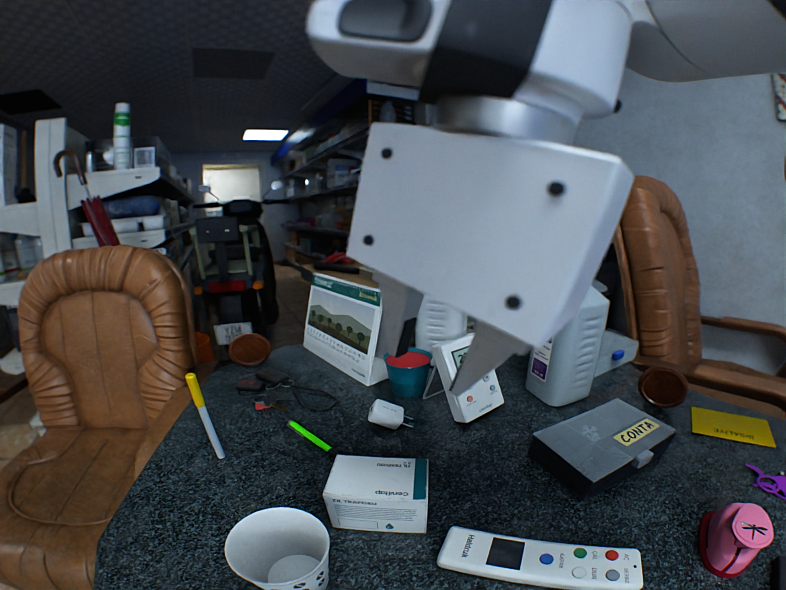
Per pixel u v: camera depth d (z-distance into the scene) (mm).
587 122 1438
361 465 278
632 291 826
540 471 322
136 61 1563
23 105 1605
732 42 78
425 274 152
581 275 115
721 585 123
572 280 109
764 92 731
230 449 360
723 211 998
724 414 354
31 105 1661
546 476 312
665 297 751
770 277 868
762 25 60
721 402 387
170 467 309
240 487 296
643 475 285
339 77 2211
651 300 774
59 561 253
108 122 2603
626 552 180
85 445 578
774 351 857
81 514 378
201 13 1221
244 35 1548
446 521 261
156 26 1233
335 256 1544
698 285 994
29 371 585
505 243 123
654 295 766
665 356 758
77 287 669
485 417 441
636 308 819
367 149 160
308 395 507
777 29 56
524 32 85
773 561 120
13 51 934
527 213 115
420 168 142
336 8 89
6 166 793
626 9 84
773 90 700
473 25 85
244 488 295
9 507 315
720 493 224
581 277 118
